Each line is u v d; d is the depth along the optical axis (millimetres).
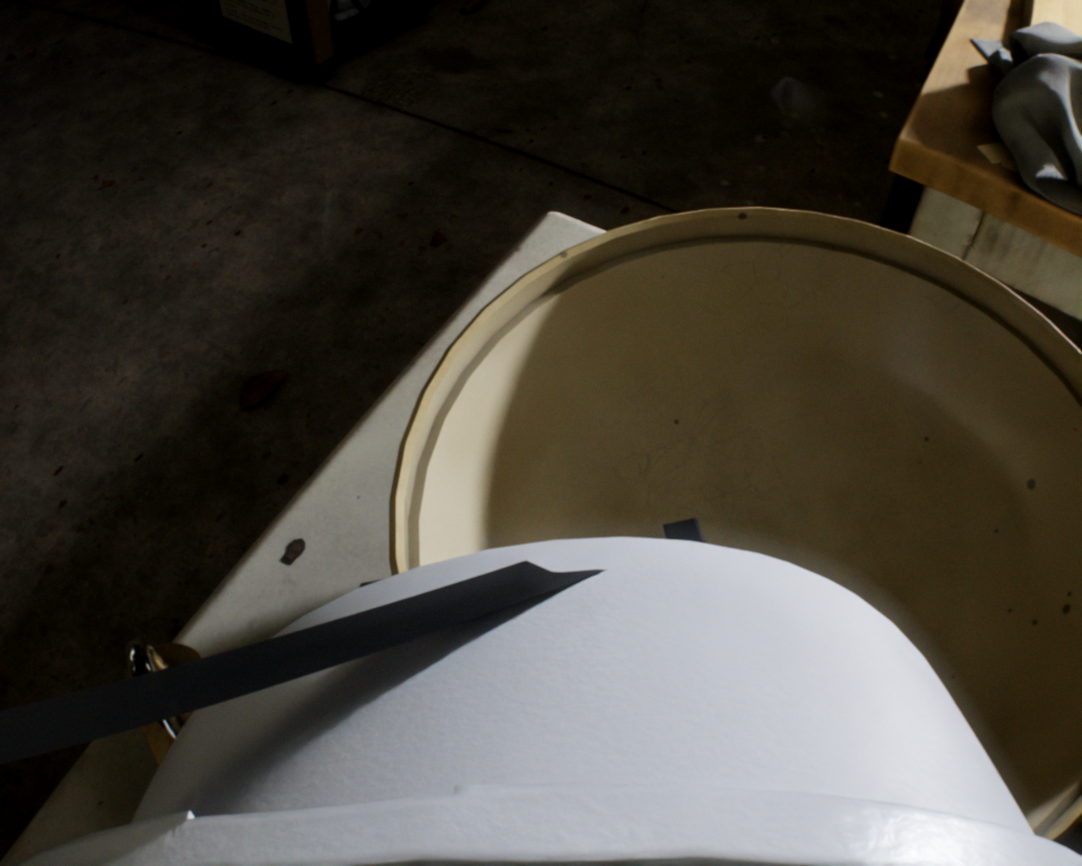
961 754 55
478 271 1603
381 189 1737
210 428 1411
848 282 322
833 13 2157
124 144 1861
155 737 252
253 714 64
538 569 72
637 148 1804
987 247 603
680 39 2055
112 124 1909
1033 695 254
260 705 65
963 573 300
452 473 276
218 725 66
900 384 326
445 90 1931
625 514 326
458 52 2022
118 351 1508
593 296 313
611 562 73
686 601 66
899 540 320
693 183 1740
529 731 52
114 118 1925
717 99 1909
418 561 249
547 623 64
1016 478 297
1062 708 238
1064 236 528
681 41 2050
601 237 306
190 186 1762
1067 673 247
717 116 1871
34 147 1881
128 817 272
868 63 2018
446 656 62
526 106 1891
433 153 1800
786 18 2130
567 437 320
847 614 70
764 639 62
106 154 1844
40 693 1140
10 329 1546
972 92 590
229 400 1443
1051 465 285
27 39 2207
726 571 72
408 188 1737
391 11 1975
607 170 1763
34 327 1547
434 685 59
